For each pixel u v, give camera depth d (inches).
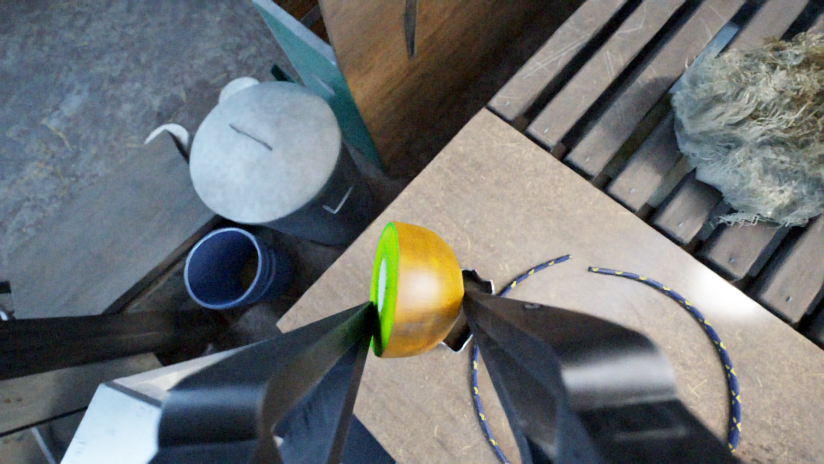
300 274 45.76
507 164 13.05
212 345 44.09
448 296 4.04
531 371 2.53
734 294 11.16
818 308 11.32
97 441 14.08
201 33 58.53
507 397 3.33
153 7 61.16
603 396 1.98
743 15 50.01
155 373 17.14
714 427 10.25
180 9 60.44
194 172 28.41
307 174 27.03
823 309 11.15
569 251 11.99
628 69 49.39
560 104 13.52
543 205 12.51
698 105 10.97
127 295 36.93
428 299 3.85
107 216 41.90
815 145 9.73
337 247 46.29
